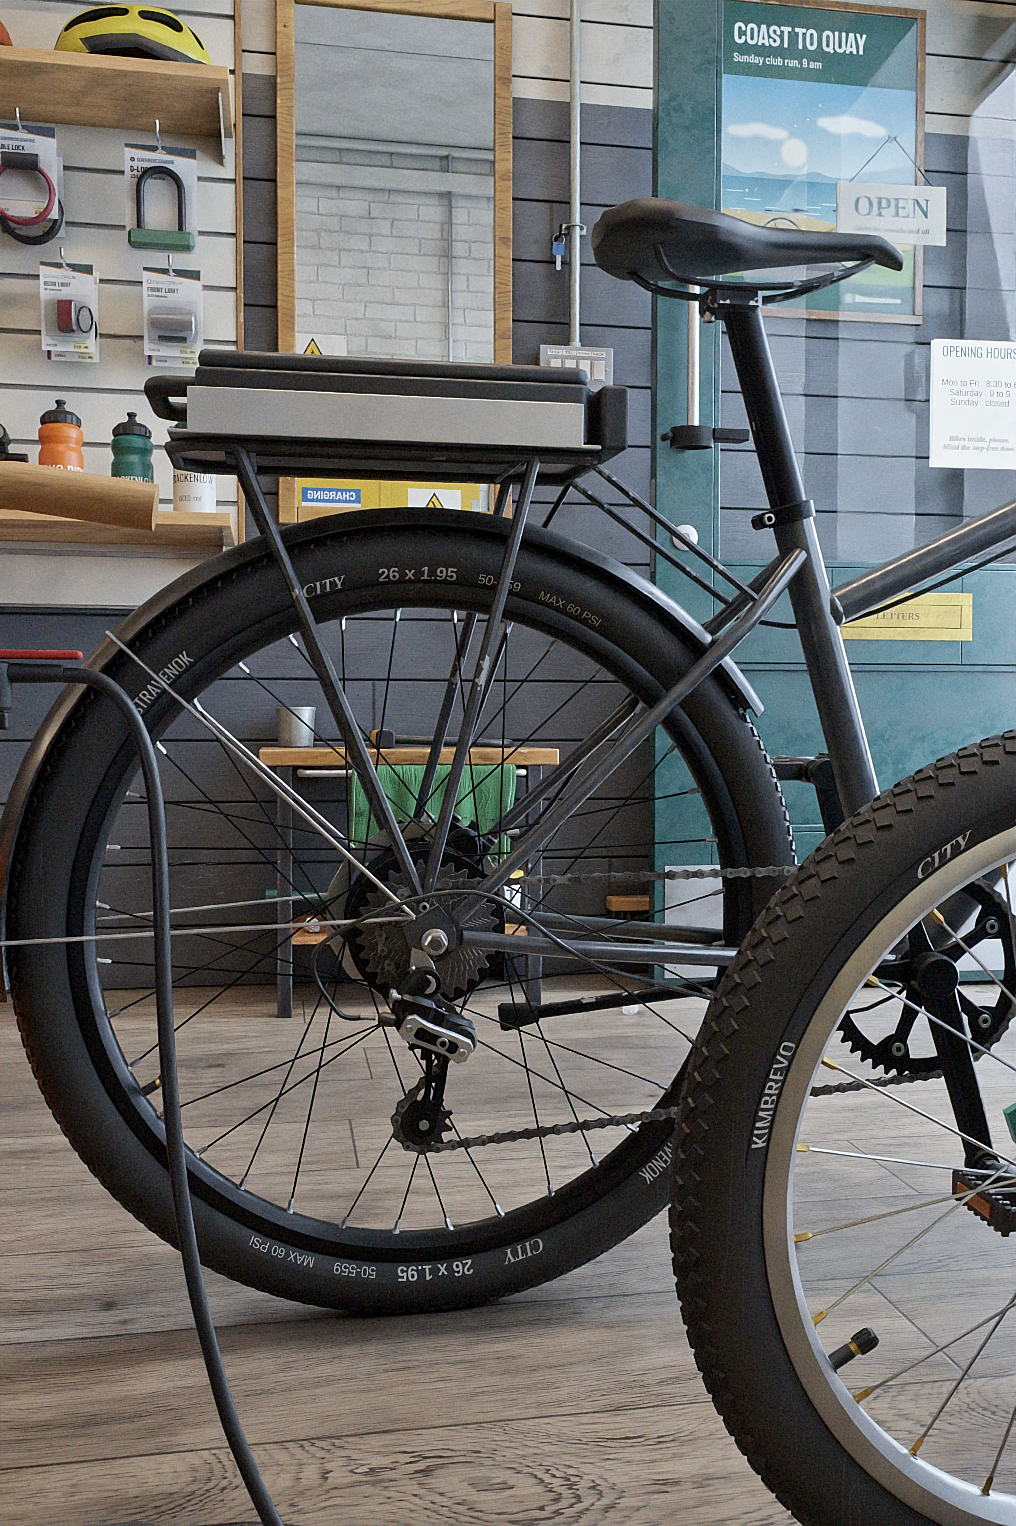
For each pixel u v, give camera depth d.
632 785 2.701
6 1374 1.030
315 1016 2.300
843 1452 0.705
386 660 2.605
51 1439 0.937
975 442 2.573
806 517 1.144
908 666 2.553
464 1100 1.782
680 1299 0.698
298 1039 2.130
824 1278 1.209
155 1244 1.287
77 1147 1.072
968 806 0.681
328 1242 1.115
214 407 0.989
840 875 0.676
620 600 1.116
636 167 2.668
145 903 2.536
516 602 1.107
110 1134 1.069
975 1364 1.048
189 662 1.060
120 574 2.493
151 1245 1.284
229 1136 1.625
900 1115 1.718
